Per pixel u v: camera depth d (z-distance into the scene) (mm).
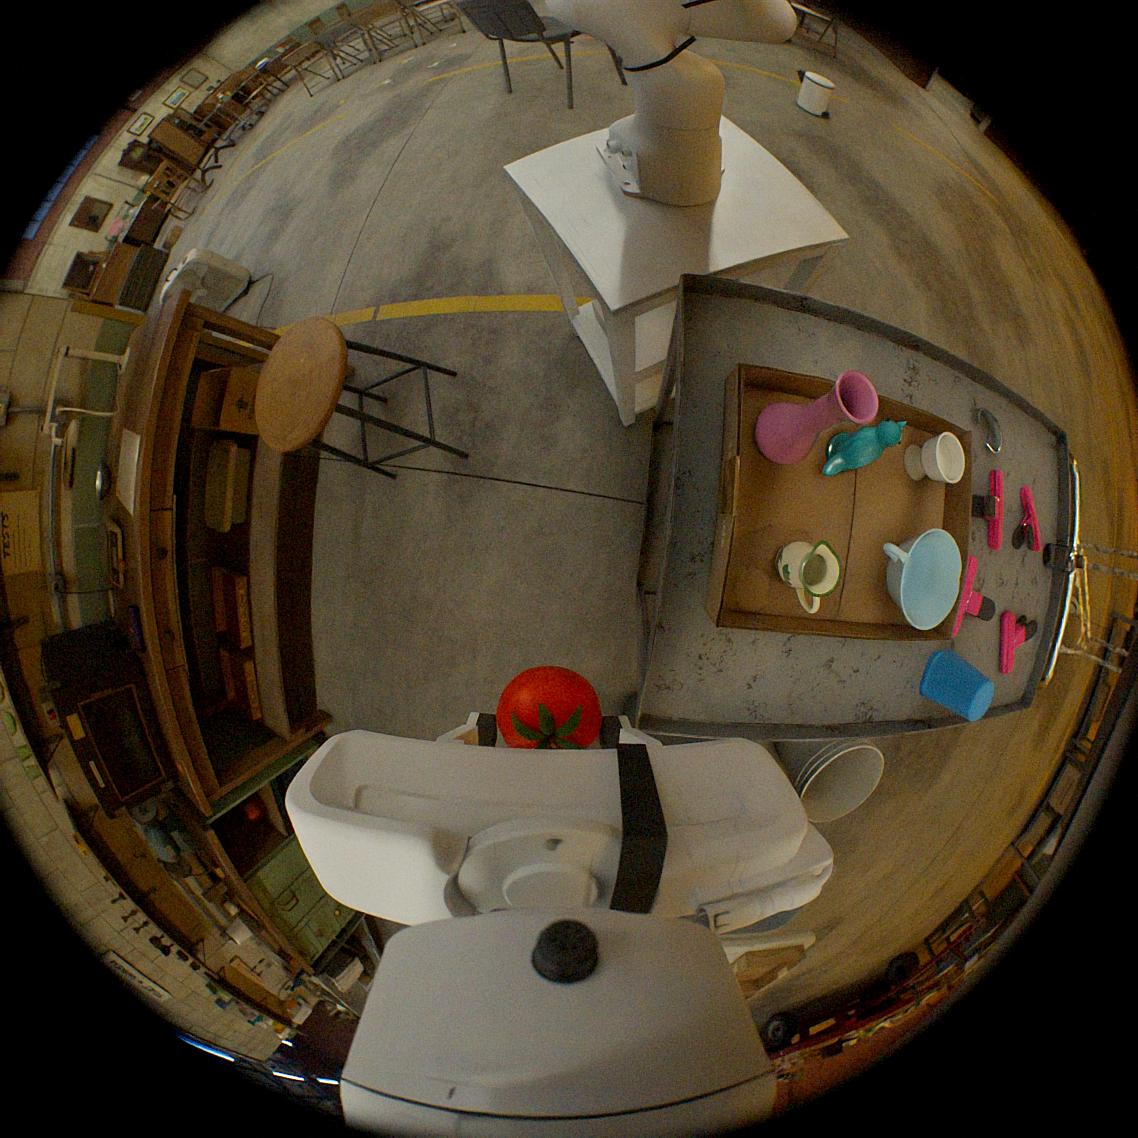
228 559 1210
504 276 1162
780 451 268
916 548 269
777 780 112
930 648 286
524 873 84
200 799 695
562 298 869
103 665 518
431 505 1298
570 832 85
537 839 85
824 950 1055
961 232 573
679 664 358
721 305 313
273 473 1098
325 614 1468
